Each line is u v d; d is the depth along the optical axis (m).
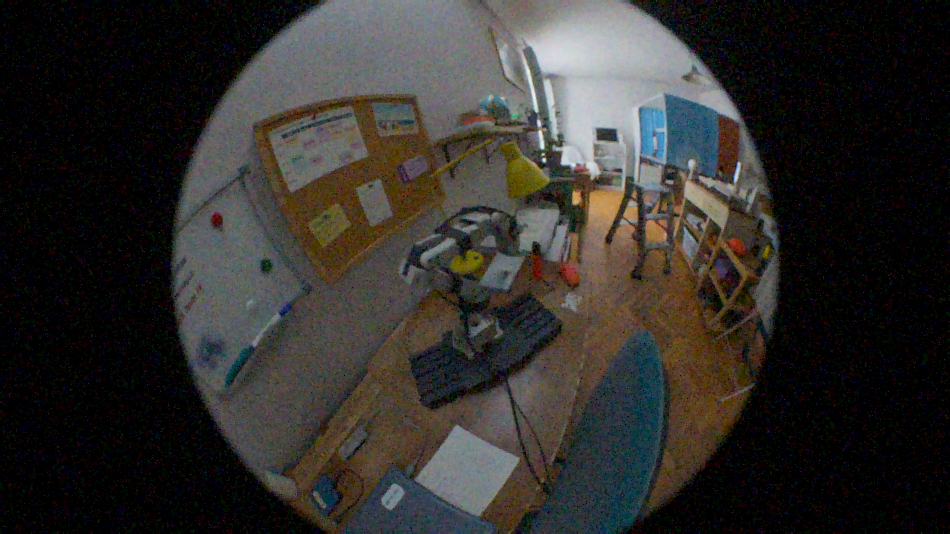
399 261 0.502
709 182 0.504
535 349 0.342
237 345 0.115
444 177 0.611
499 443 0.214
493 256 0.674
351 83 0.229
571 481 0.101
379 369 0.380
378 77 0.279
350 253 0.355
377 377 0.361
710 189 0.560
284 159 0.176
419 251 0.226
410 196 0.484
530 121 1.223
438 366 0.331
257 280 0.172
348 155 0.297
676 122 0.774
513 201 1.261
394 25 0.199
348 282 0.368
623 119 2.124
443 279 0.250
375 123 0.326
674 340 0.674
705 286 0.778
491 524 0.079
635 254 1.427
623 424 0.082
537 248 0.461
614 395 0.126
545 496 0.331
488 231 0.282
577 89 2.215
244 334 0.135
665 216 0.954
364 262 0.403
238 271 0.134
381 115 0.330
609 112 2.202
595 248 1.675
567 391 0.260
